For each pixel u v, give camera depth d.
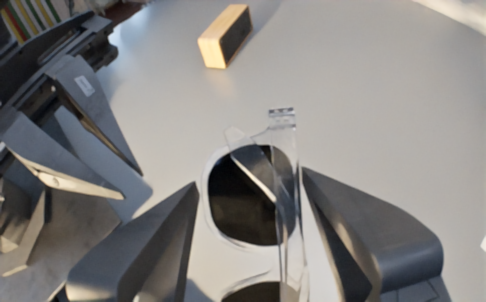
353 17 0.558
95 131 0.144
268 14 0.606
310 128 0.397
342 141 0.377
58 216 0.351
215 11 0.659
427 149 0.345
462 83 0.404
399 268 0.054
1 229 0.285
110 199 0.385
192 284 0.301
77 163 0.115
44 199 0.364
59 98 0.150
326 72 0.459
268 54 0.510
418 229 0.062
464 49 0.459
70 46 0.141
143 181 0.393
